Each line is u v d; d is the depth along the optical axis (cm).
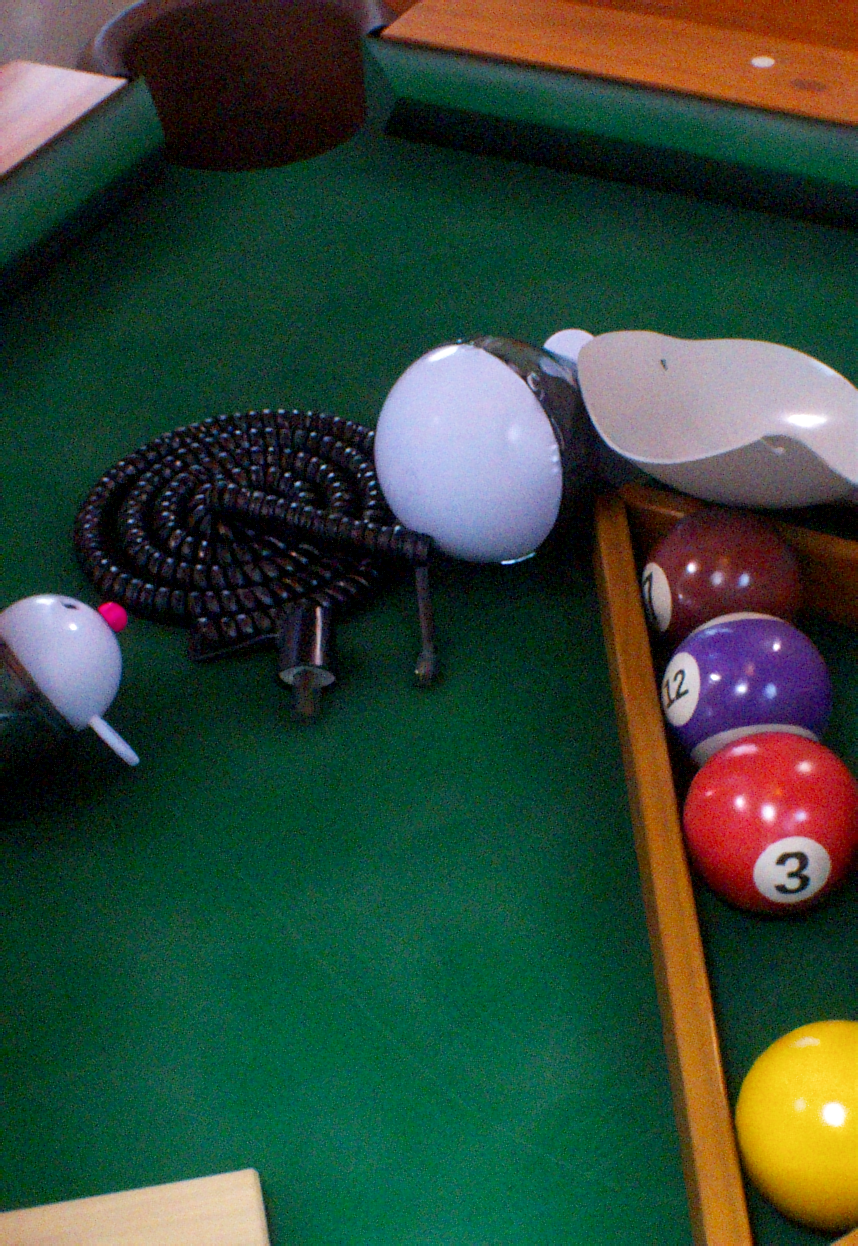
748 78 99.7
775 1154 54.9
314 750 73.0
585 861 68.5
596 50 102.6
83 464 86.4
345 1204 59.1
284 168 104.7
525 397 74.6
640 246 97.4
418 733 73.4
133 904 68.0
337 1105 61.7
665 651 76.1
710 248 97.0
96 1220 57.7
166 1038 63.8
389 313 94.0
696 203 100.2
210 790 71.8
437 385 75.0
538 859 68.7
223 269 97.6
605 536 76.0
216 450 84.8
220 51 113.3
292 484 83.7
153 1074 62.8
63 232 95.7
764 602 71.6
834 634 76.3
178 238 100.0
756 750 63.9
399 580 79.8
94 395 90.2
